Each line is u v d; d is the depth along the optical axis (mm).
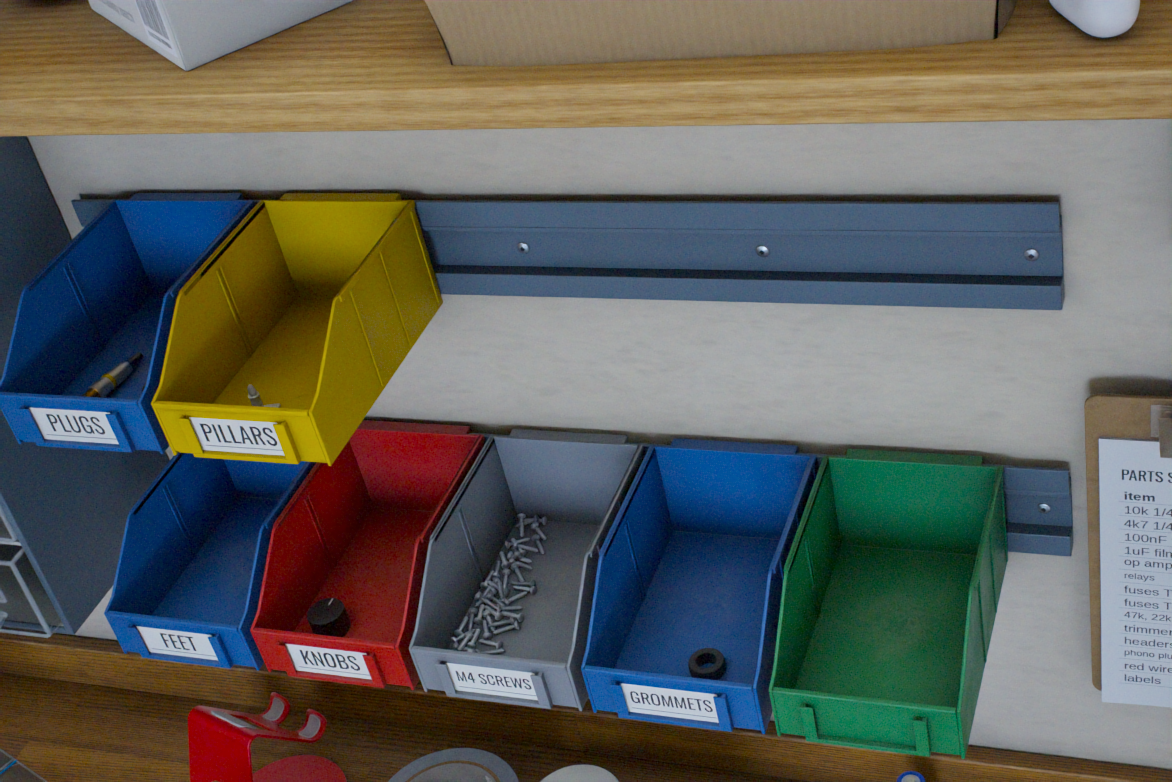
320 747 1332
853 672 966
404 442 1128
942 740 901
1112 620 1008
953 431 989
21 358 1003
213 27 766
